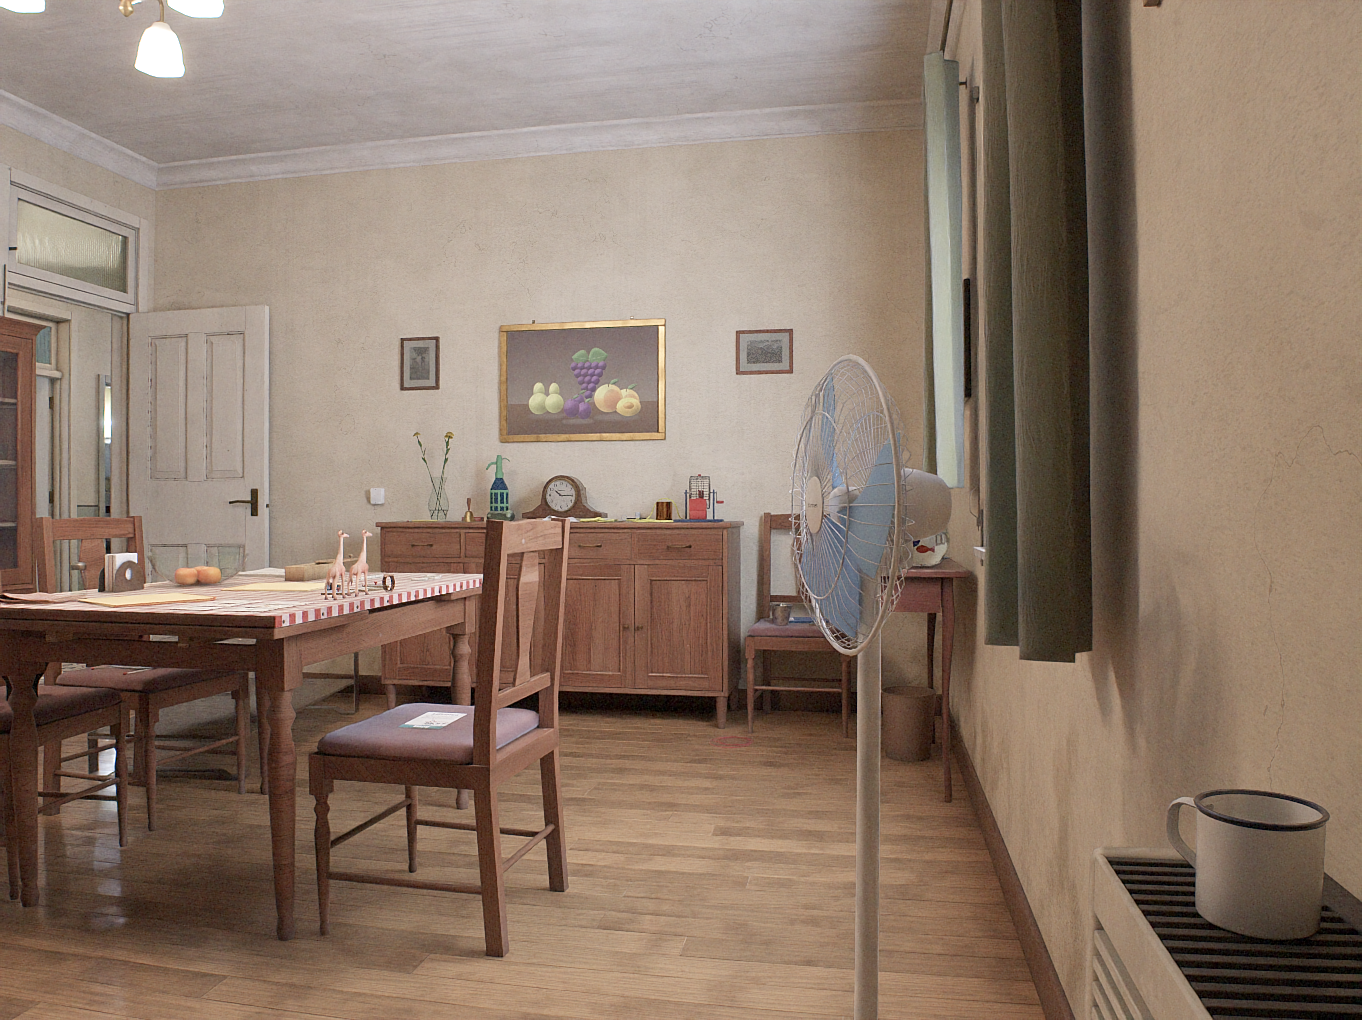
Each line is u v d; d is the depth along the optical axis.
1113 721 1.420
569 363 4.899
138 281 5.230
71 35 3.747
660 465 4.823
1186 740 1.088
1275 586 0.847
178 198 5.335
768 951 2.132
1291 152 0.801
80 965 2.011
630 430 4.842
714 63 4.133
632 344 4.837
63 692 2.669
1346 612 0.715
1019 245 1.366
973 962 2.064
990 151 1.511
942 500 1.344
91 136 4.766
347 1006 1.877
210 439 5.097
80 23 3.654
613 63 4.130
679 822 3.032
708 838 2.881
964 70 3.473
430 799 3.262
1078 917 1.630
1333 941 0.617
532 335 4.935
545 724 2.476
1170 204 1.138
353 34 3.831
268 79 4.224
